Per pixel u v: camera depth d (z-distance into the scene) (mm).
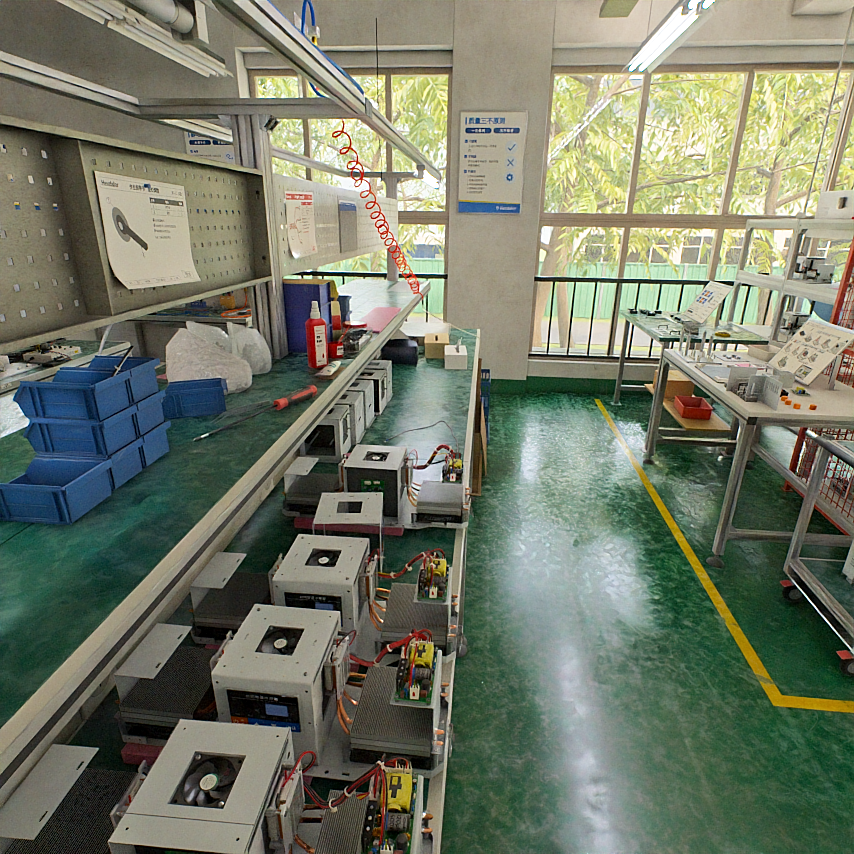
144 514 818
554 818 1517
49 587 656
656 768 1660
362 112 1432
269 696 734
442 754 794
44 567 692
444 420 2208
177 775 602
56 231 872
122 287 1037
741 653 2109
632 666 2040
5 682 522
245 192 1539
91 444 860
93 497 830
